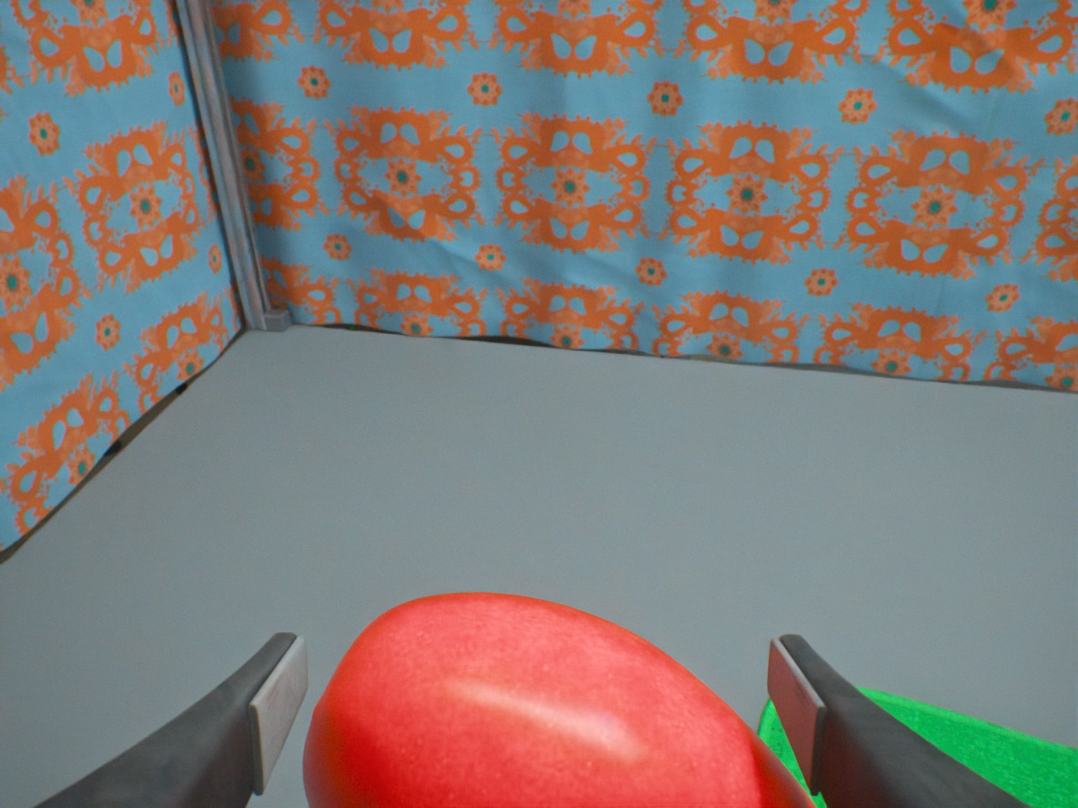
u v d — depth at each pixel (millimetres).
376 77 684
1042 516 582
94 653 472
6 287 522
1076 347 710
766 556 545
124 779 77
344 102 706
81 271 598
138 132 635
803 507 589
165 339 700
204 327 744
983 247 674
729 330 761
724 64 640
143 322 671
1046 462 638
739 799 95
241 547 548
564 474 620
